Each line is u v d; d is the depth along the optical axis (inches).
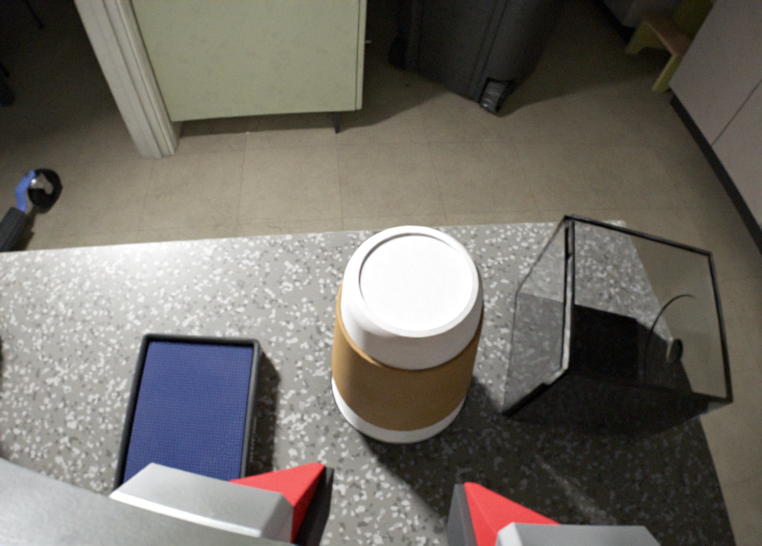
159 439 7.87
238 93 52.87
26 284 9.68
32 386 8.44
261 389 8.94
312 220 52.83
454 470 8.34
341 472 8.20
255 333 9.56
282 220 52.58
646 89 73.13
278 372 9.15
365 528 7.68
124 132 59.01
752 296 51.40
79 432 8.08
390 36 74.31
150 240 50.01
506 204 56.04
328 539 7.54
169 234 50.60
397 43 64.92
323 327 9.74
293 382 9.07
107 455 7.92
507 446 8.63
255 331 9.58
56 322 9.26
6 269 9.84
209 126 60.19
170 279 10.07
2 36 73.01
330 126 61.27
